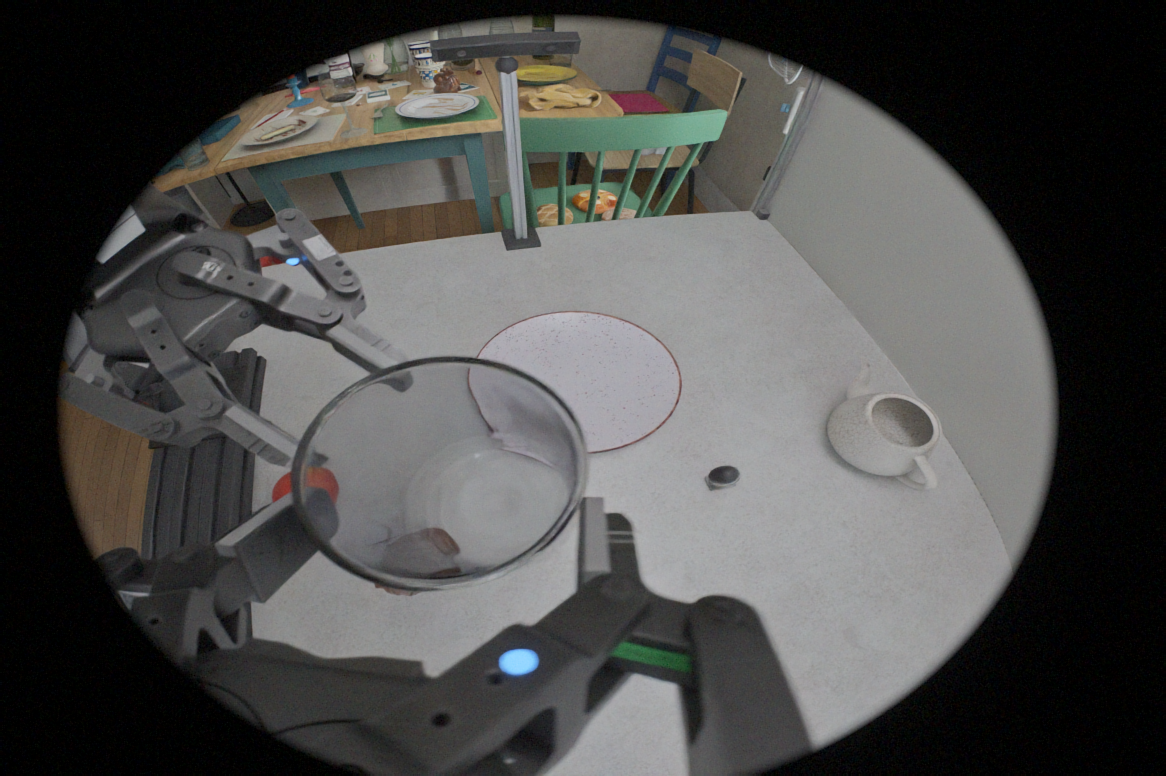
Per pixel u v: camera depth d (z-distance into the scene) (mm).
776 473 504
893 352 589
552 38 398
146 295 136
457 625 414
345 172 1681
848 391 523
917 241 494
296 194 1727
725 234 748
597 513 106
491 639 59
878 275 576
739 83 1043
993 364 439
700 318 635
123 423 129
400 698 53
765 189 728
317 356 593
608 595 74
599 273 685
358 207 1871
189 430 140
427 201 1918
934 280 490
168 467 457
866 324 626
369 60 1014
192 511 430
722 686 54
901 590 427
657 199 1963
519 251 714
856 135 513
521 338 594
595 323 606
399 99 1018
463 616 418
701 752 51
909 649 390
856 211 575
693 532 466
